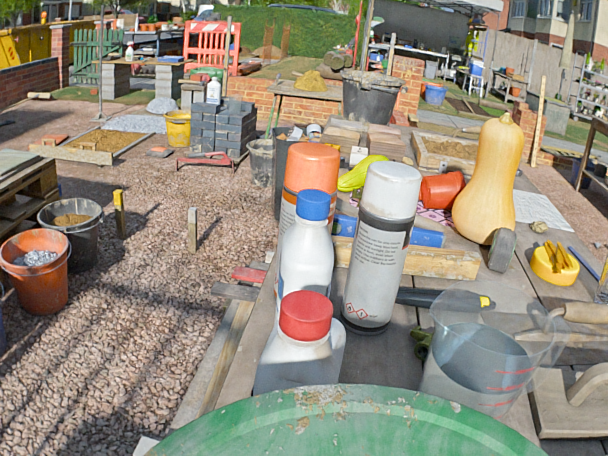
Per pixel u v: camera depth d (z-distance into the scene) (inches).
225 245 90.40
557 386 17.64
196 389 48.70
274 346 11.80
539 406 16.53
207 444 7.08
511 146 28.39
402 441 7.63
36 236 66.01
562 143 243.30
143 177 118.99
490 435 7.60
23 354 53.65
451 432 7.84
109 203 101.61
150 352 59.75
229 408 7.91
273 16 481.61
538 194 45.03
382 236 19.33
